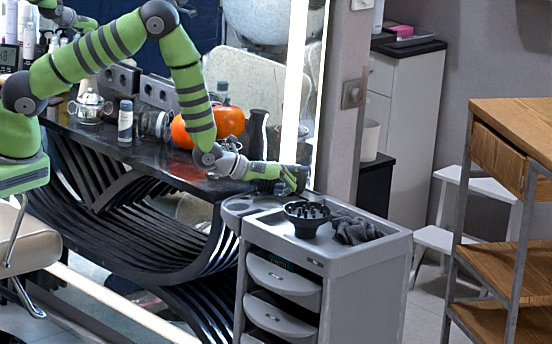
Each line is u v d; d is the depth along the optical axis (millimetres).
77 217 4988
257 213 4047
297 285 3876
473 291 5831
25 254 4677
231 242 4376
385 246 3932
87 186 4721
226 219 4064
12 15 5065
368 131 4374
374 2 4247
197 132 3739
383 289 3992
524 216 4533
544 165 4398
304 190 4212
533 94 5567
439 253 6049
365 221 4001
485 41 5680
